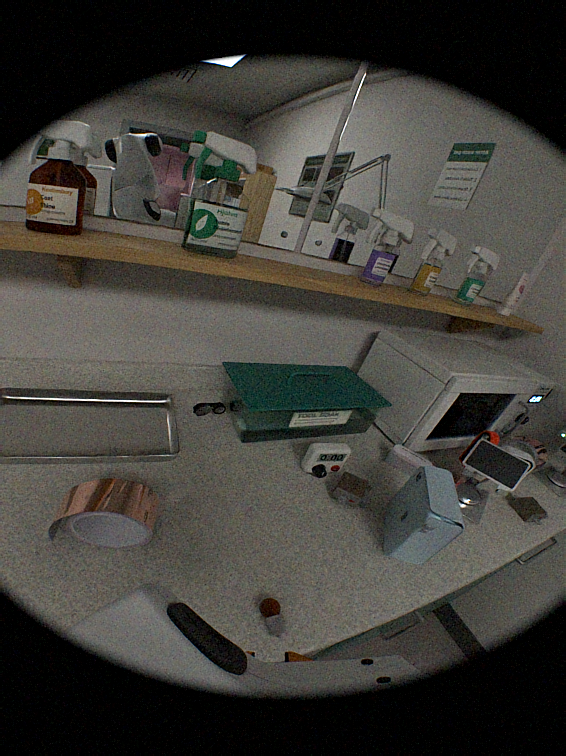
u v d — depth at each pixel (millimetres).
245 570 381
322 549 436
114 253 391
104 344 598
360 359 873
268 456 584
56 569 316
